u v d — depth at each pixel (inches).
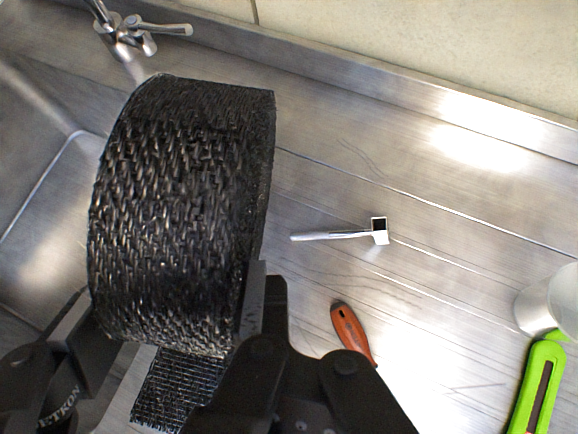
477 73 16.39
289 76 20.88
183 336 4.13
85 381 3.96
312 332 16.23
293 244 17.67
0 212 29.45
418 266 16.76
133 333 4.27
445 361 15.37
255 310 3.96
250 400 2.91
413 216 17.55
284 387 3.23
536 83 15.47
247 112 4.05
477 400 14.77
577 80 14.47
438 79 17.14
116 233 3.63
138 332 4.22
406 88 18.02
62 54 23.22
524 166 17.80
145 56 22.44
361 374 3.06
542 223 16.82
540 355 14.57
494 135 18.22
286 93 20.52
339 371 3.03
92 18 24.01
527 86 15.81
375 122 19.38
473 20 14.22
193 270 3.65
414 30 15.84
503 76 15.91
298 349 16.11
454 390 14.98
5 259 29.72
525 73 15.28
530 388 14.24
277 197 18.54
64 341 3.73
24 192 30.84
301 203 18.31
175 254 3.62
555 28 13.05
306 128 19.67
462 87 16.88
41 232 30.20
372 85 18.90
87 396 4.06
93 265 3.73
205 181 3.63
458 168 18.10
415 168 18.32
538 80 15.30
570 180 17.35
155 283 3.72
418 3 14.61
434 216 17.44
